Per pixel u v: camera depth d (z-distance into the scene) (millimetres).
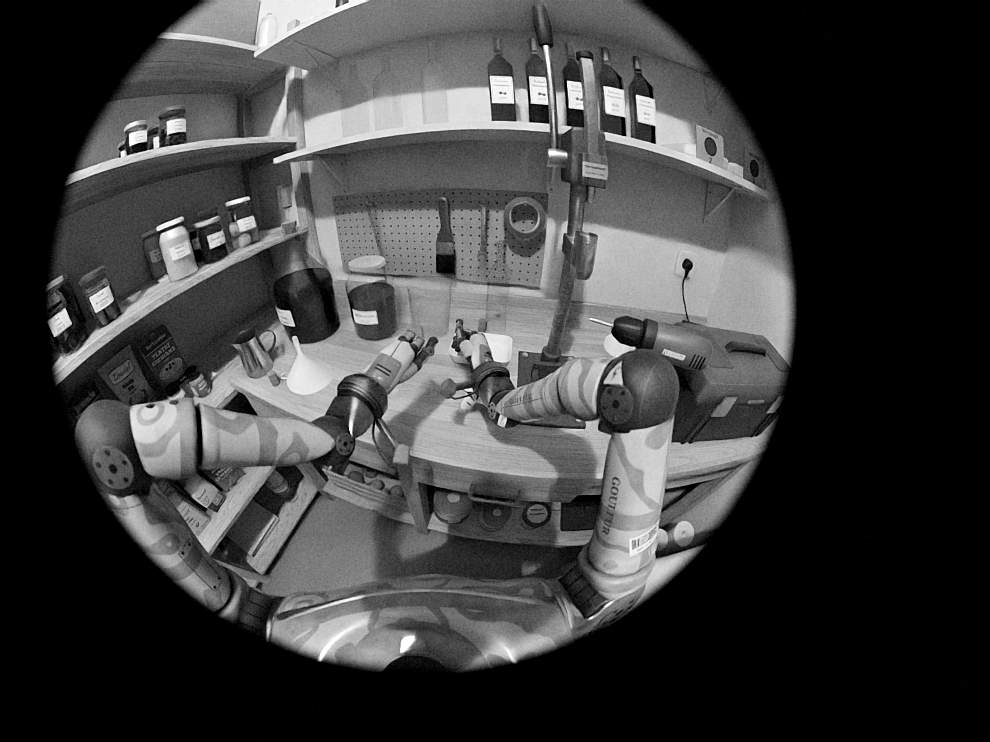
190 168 551
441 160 682
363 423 259
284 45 404
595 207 598
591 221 621
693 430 271
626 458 126
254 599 98
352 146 604
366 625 83
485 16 364
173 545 67
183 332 699
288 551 712
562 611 81
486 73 515
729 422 229
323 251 960
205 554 91
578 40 369
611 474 135
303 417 486
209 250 546
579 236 347
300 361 557
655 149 329
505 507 733
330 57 544
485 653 57
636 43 280
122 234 423
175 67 290
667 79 311
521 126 420
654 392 122
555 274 730
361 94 636
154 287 458
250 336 611
